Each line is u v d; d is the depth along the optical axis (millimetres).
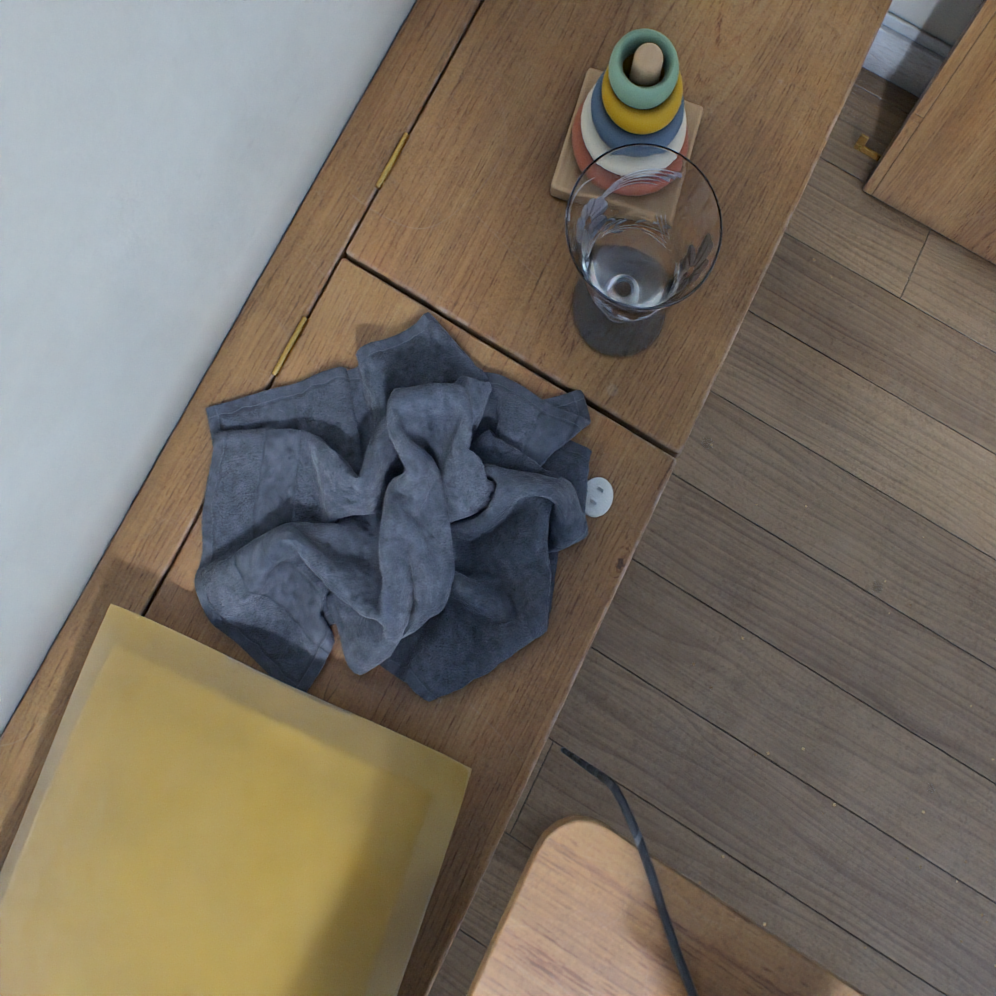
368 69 936
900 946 1225
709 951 511
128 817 714
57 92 552
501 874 1241
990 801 1257
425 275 910
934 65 1372
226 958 692
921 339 1371
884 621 1299
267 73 762
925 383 1359
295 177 892
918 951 1223
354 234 927
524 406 867
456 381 827
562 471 863
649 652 1292
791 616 1300
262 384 891
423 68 950
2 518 693
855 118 1433
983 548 1317
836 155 1423
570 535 830
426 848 746
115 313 711
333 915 708
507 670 844
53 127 562
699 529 1322
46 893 710
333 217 921
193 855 706
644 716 1277
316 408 876
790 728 1274
